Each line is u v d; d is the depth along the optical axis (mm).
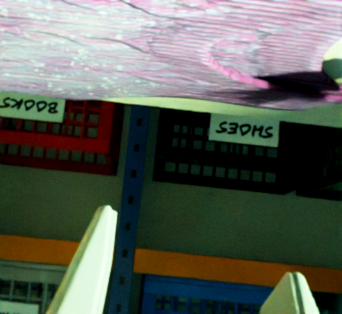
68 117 1503
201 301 1851
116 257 1444
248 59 504
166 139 1515
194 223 1935
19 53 520
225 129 1523
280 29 435
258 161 1518
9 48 509
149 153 1954
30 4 413
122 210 1459
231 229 1940
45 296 1444
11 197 1909
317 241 1952
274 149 1982
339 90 552
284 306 125
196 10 395
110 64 524
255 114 706
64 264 1433
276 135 1528
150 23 425
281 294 128
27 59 534
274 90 544
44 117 1497
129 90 595
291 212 1959
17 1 411
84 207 1919
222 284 1475
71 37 468
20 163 1870
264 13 388
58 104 1502
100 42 473
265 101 584
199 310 1901
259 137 1525
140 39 457
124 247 1448
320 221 1961
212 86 556
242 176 1964
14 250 1429
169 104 701
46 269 1452
